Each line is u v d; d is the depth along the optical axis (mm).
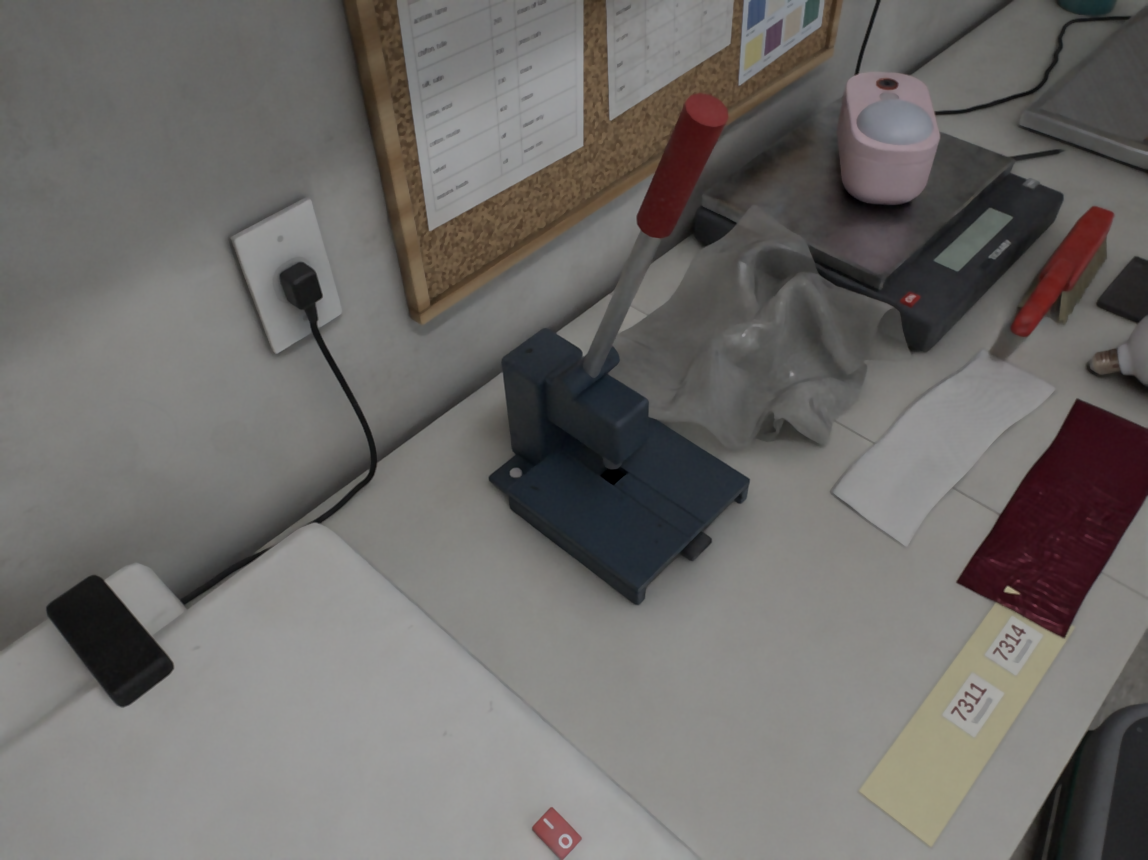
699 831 669
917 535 836
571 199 941
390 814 519
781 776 694
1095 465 883
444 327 913
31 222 567
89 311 626
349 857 504
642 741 716
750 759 703
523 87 808
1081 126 1239
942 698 729
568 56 830
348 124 706
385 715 560
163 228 636
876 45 1304
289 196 699
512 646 775
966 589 797
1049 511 848
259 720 560
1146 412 927
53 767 545
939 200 1063
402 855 504
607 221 1030
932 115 1032
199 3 576
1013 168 1226
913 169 1004
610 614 792
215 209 658
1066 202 1171
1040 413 931
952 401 942
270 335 741
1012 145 1264
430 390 948
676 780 694
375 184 756
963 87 1374
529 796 523
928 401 944
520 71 795
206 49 594
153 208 623
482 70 762
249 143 652
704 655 763
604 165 953
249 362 752
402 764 538
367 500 884
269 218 688
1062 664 747
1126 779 1286
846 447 909
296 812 522
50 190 566
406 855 504
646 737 718
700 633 777
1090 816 1260
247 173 663
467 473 903
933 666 750
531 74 807
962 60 1430
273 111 653
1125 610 778
